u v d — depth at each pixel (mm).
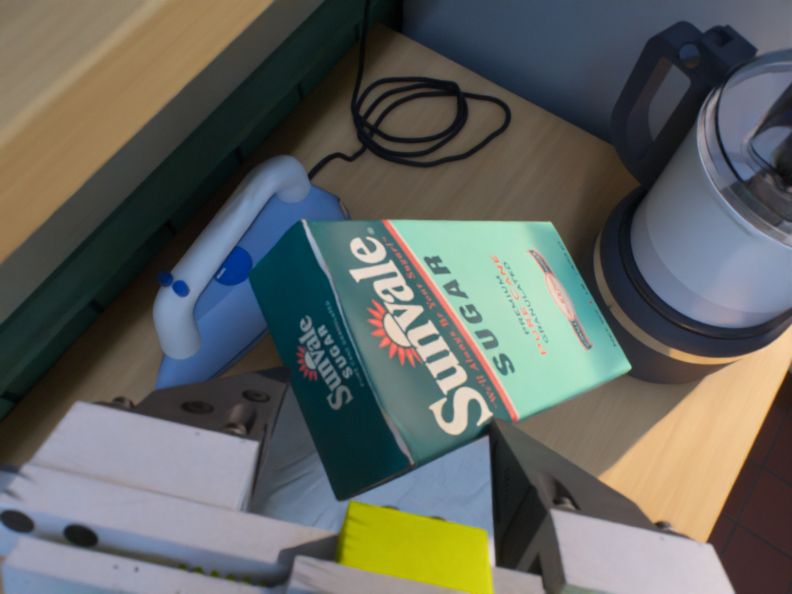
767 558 1371
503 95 751
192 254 514
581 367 268
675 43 428
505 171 709
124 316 645
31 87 104
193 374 584
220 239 520
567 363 261
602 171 708
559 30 661
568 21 645
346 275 202
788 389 1518
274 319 214
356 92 727
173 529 113
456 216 687
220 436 137
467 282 242
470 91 754
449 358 212
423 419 190
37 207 114
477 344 226
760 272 401
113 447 127
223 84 612
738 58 400
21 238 115
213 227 522
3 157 102
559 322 271
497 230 282
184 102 579
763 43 539
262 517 120
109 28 108
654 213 470
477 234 268
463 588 106
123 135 122
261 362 624
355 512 114
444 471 581
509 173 708
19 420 603
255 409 161
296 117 741
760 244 379
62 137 110
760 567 1364
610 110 707
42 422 602
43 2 111
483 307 239
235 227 527
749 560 1370
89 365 624
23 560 102
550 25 663
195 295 515
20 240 115
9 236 112
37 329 553
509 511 170
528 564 148
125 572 105
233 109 633
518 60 732
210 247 516
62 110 107
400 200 695
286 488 576
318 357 199
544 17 660
